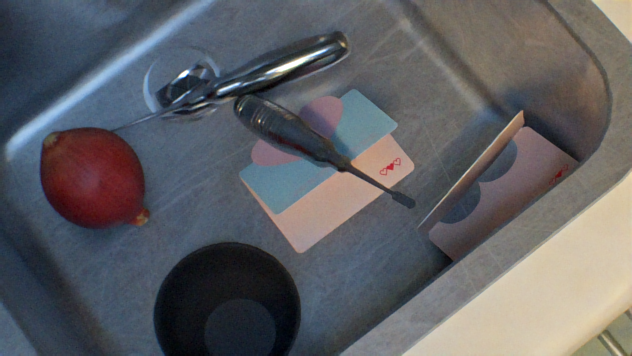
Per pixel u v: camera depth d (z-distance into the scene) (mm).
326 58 1202
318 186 1191
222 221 1189
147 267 1179
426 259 1173
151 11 1230
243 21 1244
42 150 1141
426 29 1228
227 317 1159
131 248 1185
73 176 1130
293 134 1151
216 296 1156
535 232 969
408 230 1181
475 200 1187
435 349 949
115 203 1142
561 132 1137
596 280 959
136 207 1165
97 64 1227
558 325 951
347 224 1185
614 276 960
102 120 1221
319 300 1166
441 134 1206
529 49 1091
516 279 961
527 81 1133
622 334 1274
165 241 1186
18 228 1189
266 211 1185
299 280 1172
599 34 1010
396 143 1201
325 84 1223
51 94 1218
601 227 970
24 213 1197
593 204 975
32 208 1198
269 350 1150
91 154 1134
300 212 1185
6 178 1206
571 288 958
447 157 1199
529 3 1040
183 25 1243
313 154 1136
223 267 1142
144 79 1230
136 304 1170
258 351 1150
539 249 967
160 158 1208
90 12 1178
